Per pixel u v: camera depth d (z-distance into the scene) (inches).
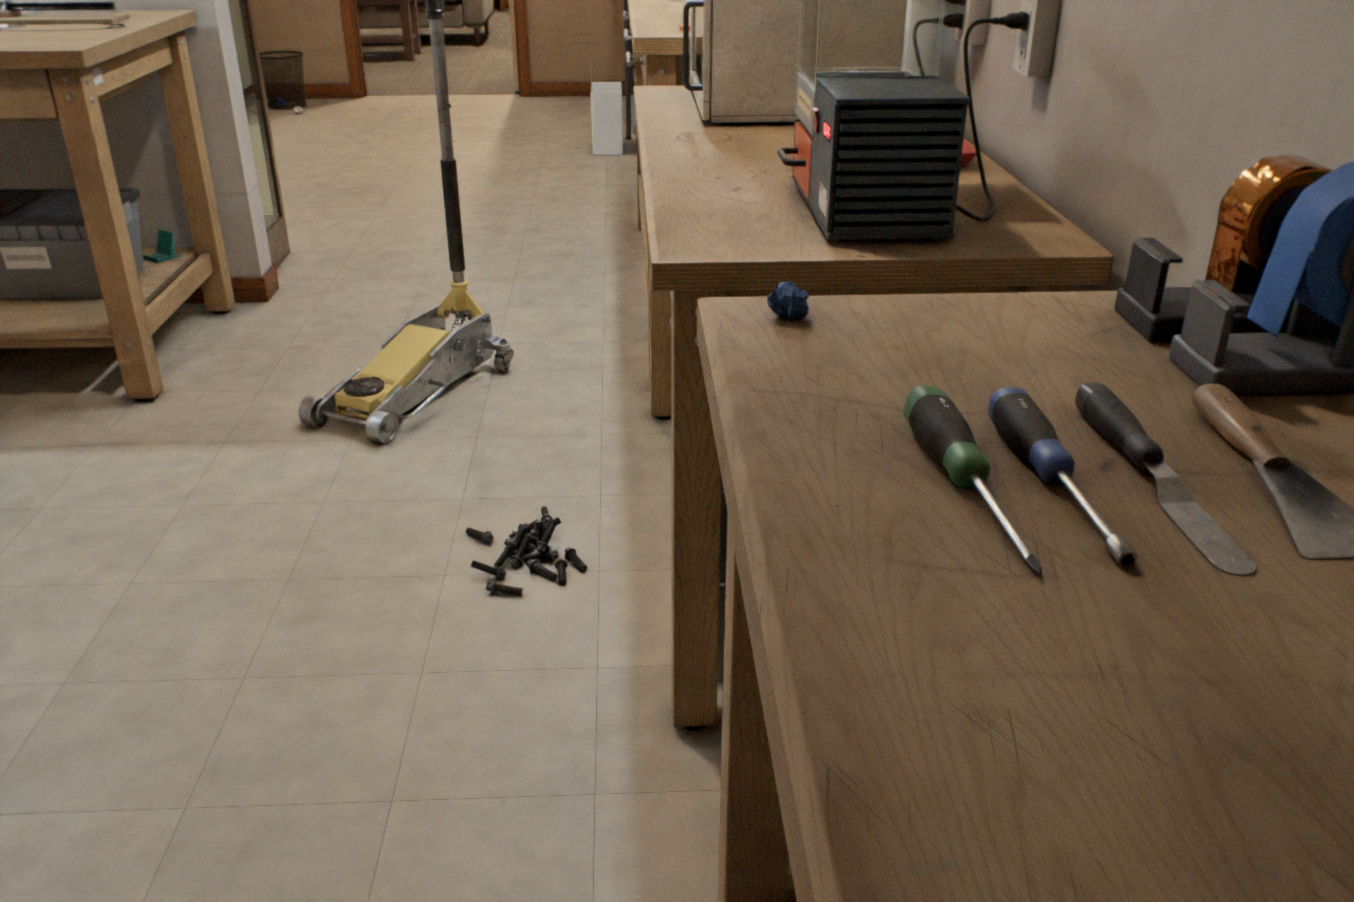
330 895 61.15
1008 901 17.10
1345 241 31.67
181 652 79.95
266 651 80.06
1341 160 40.84
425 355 115.29
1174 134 53.06
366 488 100.89
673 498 64.71
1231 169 48.19
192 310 140.97
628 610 84.44
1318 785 19.25
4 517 96.43
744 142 81.43
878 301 40.47
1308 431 31.22
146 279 127.26
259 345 130.75
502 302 143.52
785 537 26.32
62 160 134.73
